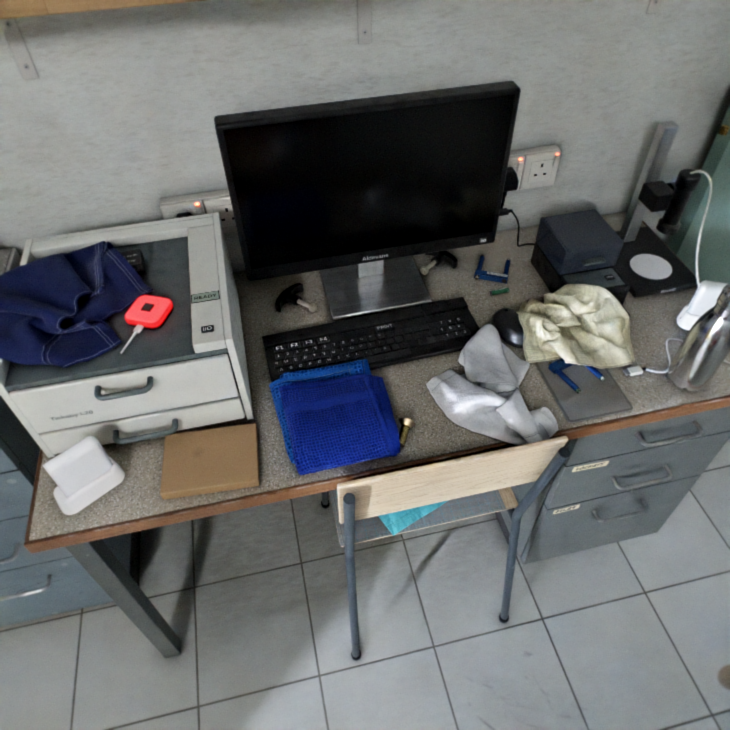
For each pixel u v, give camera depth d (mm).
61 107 1040
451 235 1247
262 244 1156
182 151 1146
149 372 930
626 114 1311
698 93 1314
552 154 1303
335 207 1133
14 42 953
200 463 1001
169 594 1623
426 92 1038
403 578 1642
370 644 1527
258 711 1429
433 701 1437
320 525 1753
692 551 1680
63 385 910
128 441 995
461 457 979
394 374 1154
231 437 1036
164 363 931
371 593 1615
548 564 1661
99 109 1057
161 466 1022
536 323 1199
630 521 1526
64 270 1013
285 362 1157
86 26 961
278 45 1047
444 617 1569
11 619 1458
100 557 1084
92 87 1028
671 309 1264
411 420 1043
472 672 1479
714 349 1020
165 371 936
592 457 1215
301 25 1032
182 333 963
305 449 993
